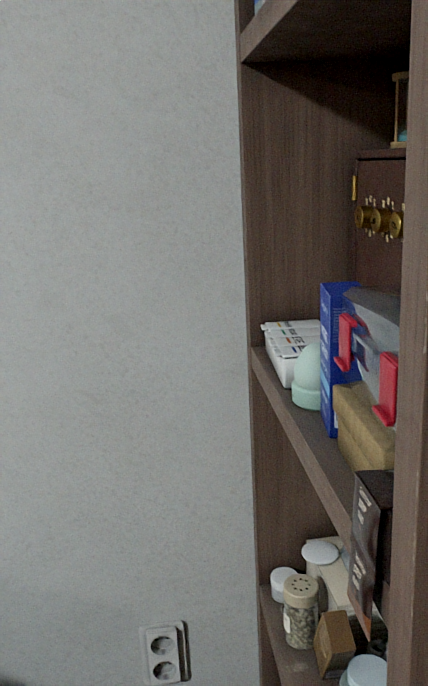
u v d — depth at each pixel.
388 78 0.761
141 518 0.941
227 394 0.901
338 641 0.711
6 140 0.767
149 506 0.937
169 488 0.933
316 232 0.804
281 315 0.830
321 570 0.854
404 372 0.307
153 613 0.993
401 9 0.501
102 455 0.903
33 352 0.847
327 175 0.785
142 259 0.830
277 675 1.004
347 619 0.730
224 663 1.039
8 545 0.925
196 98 0.781
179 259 0.837
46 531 0.927
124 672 1.018
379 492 0.363
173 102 0.779
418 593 0.321
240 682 1.055
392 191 0.660
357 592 0.384
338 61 0.748
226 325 0.871
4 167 0.776
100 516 0.931
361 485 0.377
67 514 0.923
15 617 0.962
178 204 0.816
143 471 0.919
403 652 0.340
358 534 0.379
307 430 0.572
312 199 0.791
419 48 0.262
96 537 0.940
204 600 0.998
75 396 0.873
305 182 0.784
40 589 0.954
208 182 0.813
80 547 0.942
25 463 0.892
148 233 0.821
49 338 0.844
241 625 1.021
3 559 0.931
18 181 0.782
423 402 0.290
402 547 0.329
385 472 0.389
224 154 0.805
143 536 0.950
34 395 0.865
